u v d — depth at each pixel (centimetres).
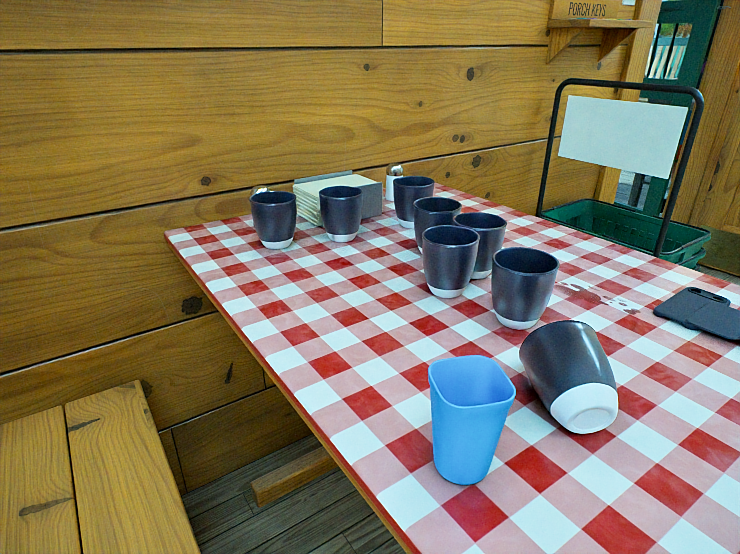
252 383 126.5
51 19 76.1
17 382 93.4
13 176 80.9
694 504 40.2
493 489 41.5
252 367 124.5
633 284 76.1
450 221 80.3
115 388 97.5
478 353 59.4
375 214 105.0
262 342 61.5
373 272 79.9
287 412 137.7
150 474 78.3
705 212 245.6
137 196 93.2
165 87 88.9
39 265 88.0
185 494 127.2
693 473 43.1
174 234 95.2
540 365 48.0
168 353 109.4
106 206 90.7
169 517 71.3
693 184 250.4
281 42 97.8
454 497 40.8
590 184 183.8
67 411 91.5
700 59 231.8
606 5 148.0
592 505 40.1
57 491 75.4
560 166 168.4
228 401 124.2
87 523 70.4
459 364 42.3
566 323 49.3
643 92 260.6
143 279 99.9
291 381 54.5
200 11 87.5
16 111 77.9
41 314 91.3
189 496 126.7
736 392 52.9
